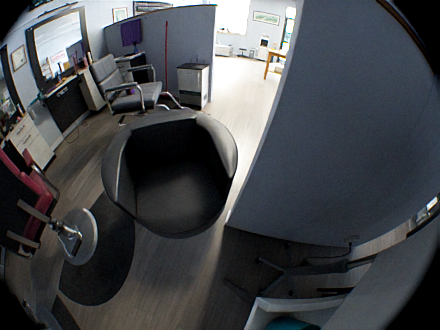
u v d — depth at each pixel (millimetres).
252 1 3139
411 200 243
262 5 3165
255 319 189
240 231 1067
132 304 623
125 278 750
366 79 163
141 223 670
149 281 773
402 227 787
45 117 1186
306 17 140
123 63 1566
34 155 971
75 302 446
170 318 600
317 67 208
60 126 1513
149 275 803
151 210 709
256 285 793
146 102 1193
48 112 1216
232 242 1011
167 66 1934
